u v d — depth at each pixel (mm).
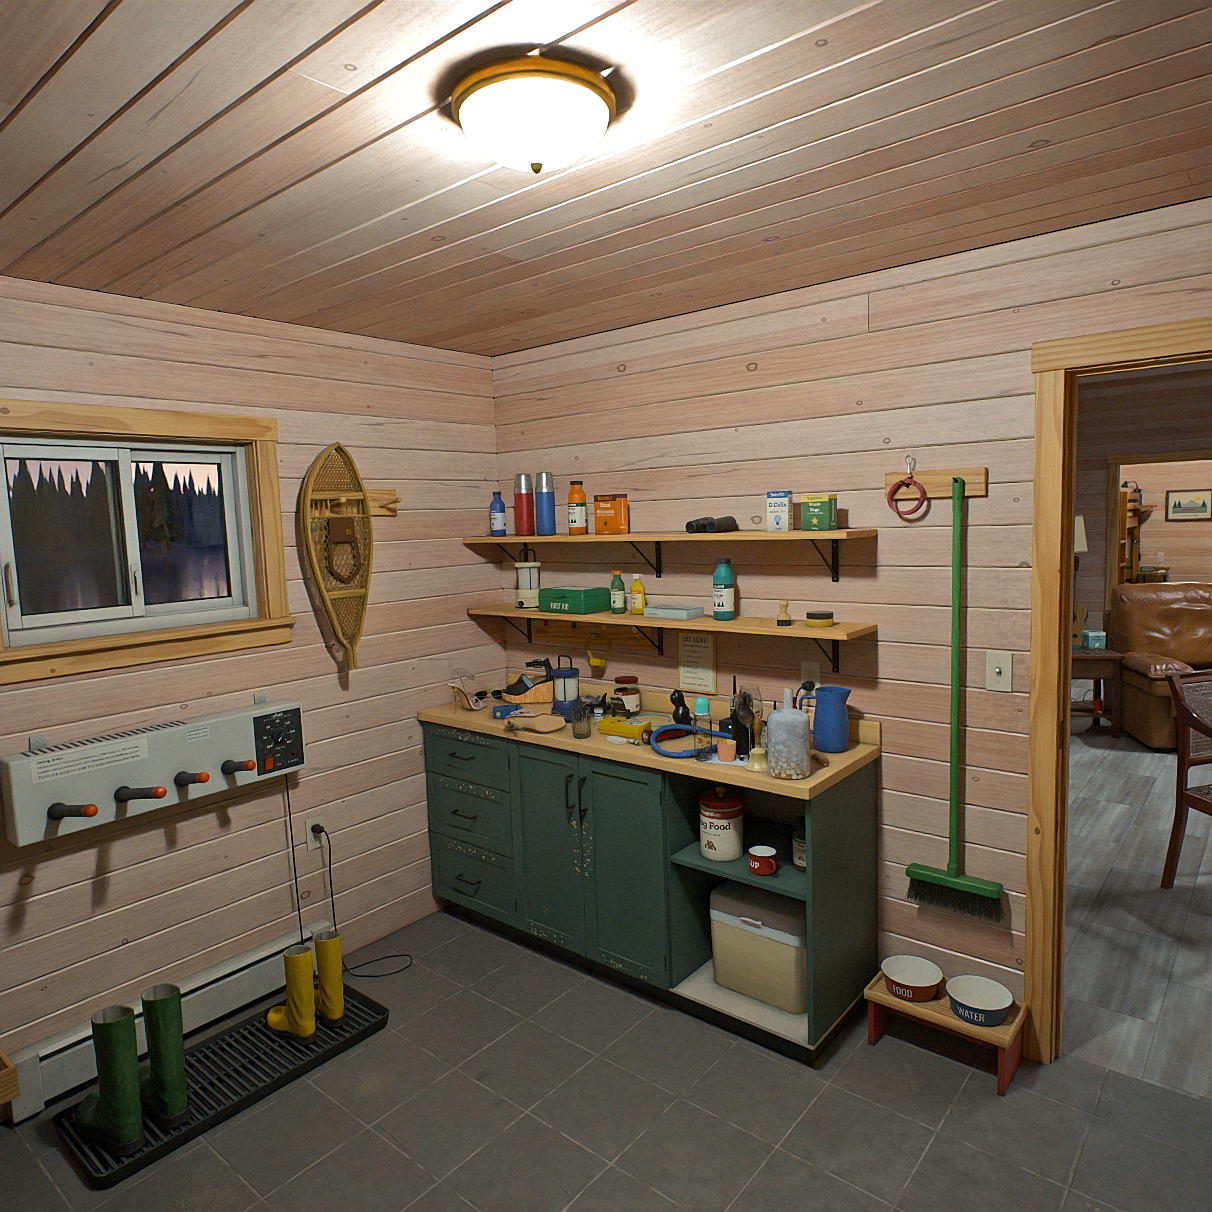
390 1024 2731
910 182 1839
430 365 3368
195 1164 2157
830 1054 2502
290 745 2845
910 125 1564
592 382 3271
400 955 3159
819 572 2737
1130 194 1959
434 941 3263
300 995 2561
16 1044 2354
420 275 2397
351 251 2166
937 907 2598
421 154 1612
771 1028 2476
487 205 1884
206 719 2644
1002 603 2384
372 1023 2662
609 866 2808
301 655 2981
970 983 2489
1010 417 2321
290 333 2900
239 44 1225
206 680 2724
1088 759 5255
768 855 2555
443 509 3466
